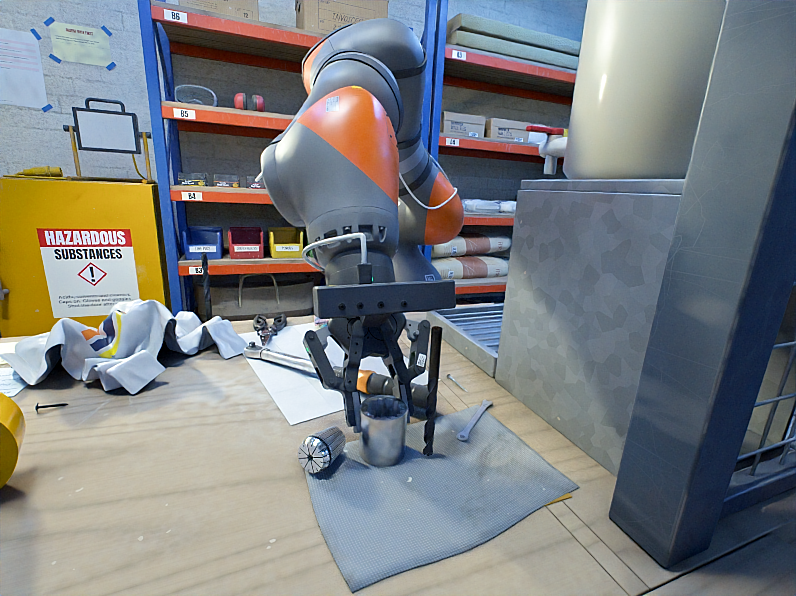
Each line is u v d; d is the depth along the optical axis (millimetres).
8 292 1500
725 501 316
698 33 306
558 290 422
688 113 319
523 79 2335
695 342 248
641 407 285
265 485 336
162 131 1548
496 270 2370
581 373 398
